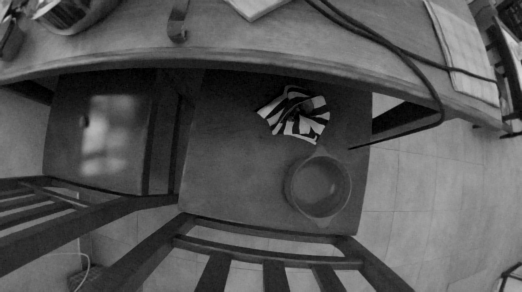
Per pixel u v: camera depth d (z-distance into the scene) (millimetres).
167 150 922
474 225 876
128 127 476
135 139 473
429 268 855
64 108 482
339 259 340
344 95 486
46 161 464
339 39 181
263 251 351
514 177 909
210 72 490
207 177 464
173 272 862
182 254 873
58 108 482
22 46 187
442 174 914
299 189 451
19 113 426
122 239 875
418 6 192
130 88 486
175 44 180
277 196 461
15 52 179
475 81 175
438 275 847
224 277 255
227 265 289
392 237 881
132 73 491
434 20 184
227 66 193
